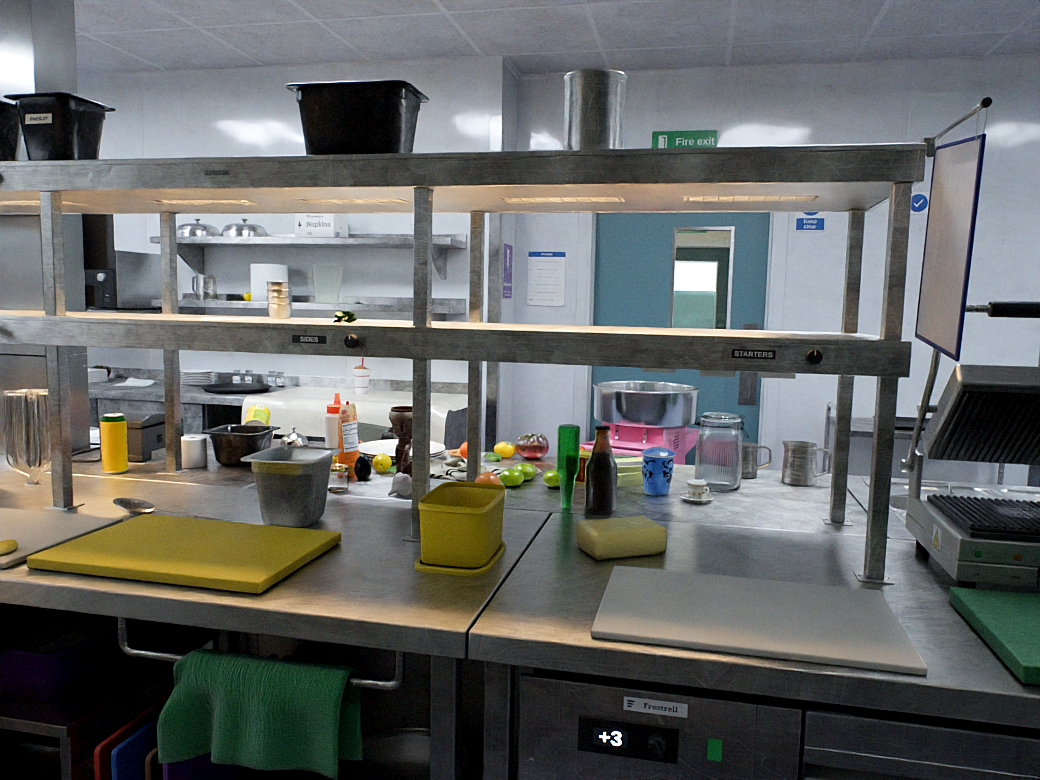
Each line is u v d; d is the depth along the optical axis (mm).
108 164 1652
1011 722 1011
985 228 3888
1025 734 1039
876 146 1334
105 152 4499
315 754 1270
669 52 3860
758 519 1814
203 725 1318
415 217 1530
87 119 1782
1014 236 3864
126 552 1412
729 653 1106
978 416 1461
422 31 3638
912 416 4045
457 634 1164
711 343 1424
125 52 4046
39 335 1730
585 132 1468
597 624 1167
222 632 2067
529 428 4486
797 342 1392
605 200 1669
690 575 1389
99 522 1633
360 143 1606
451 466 2273
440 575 1396
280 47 3914
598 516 1810
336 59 4089
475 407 1950
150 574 1323
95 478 2075
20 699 1635
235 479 2099
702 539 1648
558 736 1171
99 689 1683
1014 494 2132
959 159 1180
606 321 4406
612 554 1499
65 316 1715
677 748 1129
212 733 1318
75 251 2377
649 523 1557
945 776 1057
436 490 1541
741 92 4067
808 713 1088
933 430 1553
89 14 3511
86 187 1668
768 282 4171
